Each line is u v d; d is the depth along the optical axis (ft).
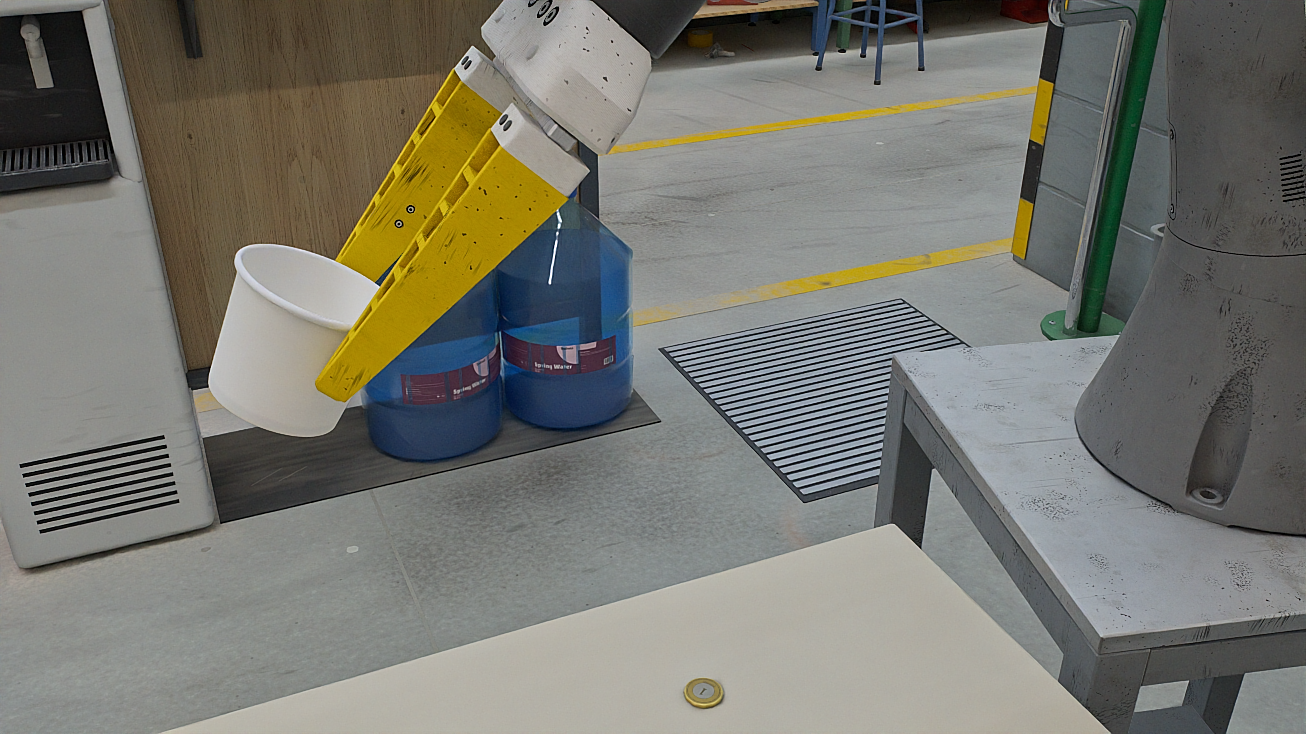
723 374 8.350
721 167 12.135
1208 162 2.626
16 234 5.635
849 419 7.826
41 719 5.539
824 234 10.601
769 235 10.580
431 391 7.089
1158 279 2.898
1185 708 4.168
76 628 6.079
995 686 2.334
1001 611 6.195
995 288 9.621
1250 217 2.599
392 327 1.420
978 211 11.083
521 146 1.322
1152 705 5.620
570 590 6.334
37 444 6.119
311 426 1.522
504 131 1.337
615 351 7.531
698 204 11.236
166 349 6.170
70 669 5.822
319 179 7.278
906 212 11.061
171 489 6.527
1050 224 9.591
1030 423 3.176
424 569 6.487
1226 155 2.584
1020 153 12.512
